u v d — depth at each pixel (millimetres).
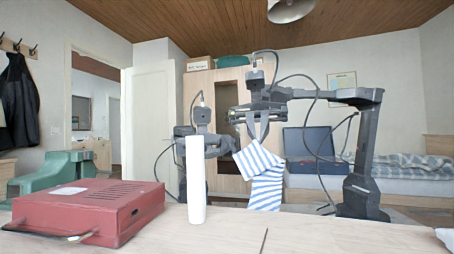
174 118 2413
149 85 2577
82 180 441
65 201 308
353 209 554
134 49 2913
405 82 2786
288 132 2712
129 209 295
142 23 2382
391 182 1816
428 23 2611
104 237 274
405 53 2801
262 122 431
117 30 2526
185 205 424
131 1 1979
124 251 267
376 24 2626
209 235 299
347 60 3011
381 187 1832
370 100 529
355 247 261
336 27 2646
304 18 2396
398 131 2786
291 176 2088
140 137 2602
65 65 1897
